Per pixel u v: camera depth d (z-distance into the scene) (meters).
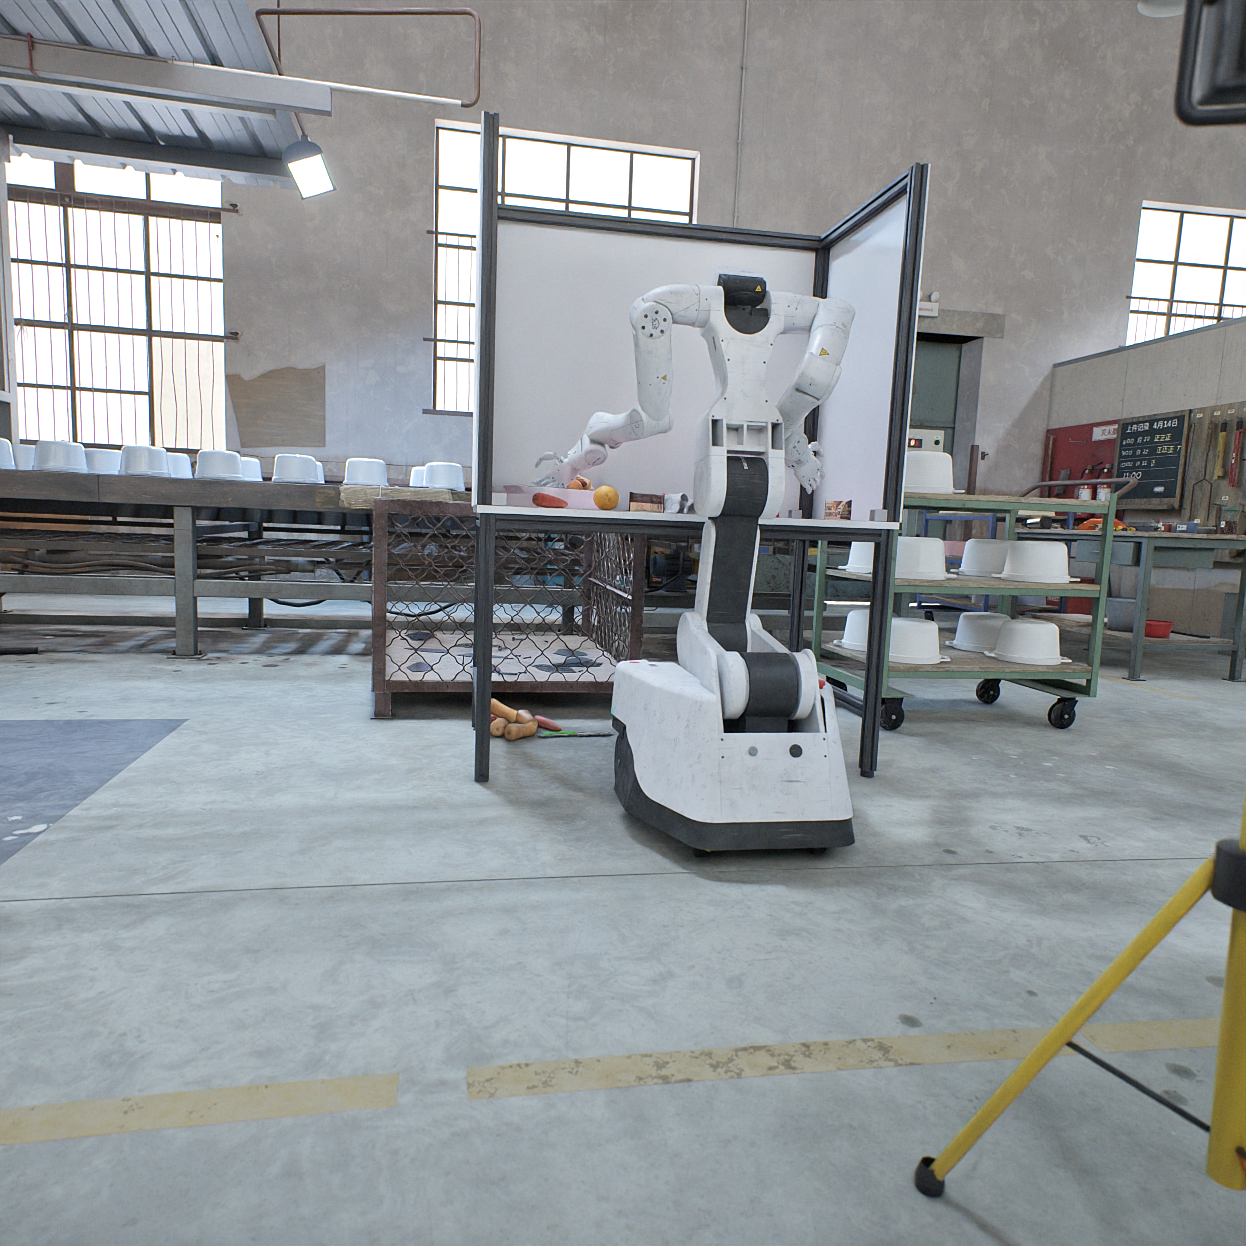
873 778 2.770
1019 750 3.212
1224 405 6.602
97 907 1.701
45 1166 1.050
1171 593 7.271
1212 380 6.940
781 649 2.196
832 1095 1.224
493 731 3.071
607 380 3.197
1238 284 9.191
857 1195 1.047
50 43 3.724
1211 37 0.779
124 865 1.897
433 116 7.454
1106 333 8.798
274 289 7.384
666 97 7.777
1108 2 8.406
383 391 7.629
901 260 2.630
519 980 1.486
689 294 2.222
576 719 3.406
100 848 1.984
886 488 2.691
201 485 4.306
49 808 2.226
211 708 3.355
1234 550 6.412
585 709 3.590
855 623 3.747
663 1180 1.056
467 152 7.699
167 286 7.399
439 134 7.621
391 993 1.433
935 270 8.404
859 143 8.133
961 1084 1.263
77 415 7.390
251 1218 0.982
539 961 1.551
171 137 5.572
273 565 4.602
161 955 1.530
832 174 8.120
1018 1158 1.123
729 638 2.353
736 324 2.249
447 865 1.954
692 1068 1.268
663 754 2.087
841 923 1.749
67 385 7.203
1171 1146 1.162
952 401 9.060
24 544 4.330
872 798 2.565
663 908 1.781
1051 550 3.490
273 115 4.994
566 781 2.604
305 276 7.415
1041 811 2.516
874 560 2.728
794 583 3.384
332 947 1.575
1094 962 1.642
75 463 4.723
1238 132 8.798
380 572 3.225
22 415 7.319
